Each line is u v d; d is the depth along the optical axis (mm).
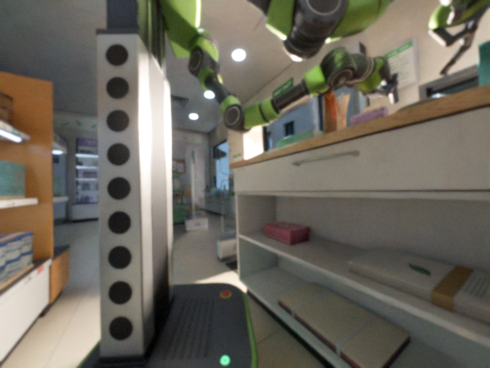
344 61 422
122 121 447
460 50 422
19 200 780
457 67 1405
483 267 508
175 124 5397
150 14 552
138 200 442
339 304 774
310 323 674
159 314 531
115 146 445
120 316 432
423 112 360
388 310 704
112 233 437
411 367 535
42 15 1990
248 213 1148
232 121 633
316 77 468
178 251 1893
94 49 2517
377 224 732
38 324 892
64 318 929
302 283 1019
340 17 321
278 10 343
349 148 498
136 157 446
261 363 655
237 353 443
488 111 300
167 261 614
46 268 926
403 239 661
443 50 1468
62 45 2400
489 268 500
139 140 449
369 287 483
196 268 1468
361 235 786
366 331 627
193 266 1508
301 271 1080
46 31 2186
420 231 621
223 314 582
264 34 2334
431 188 360
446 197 356
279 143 858
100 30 452
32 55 2553
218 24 2172
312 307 761
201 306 624
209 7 1964
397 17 1722
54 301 1059
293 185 679
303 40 358
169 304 616
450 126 337
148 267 470
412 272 494
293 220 1130
